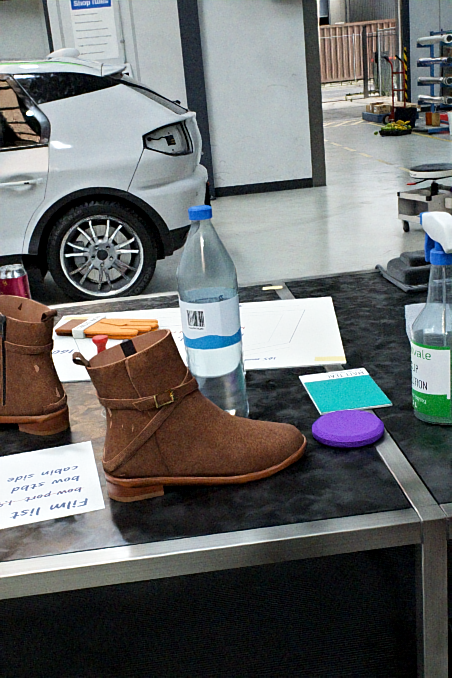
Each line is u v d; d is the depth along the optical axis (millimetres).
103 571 926
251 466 1061
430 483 1022
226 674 1461
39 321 1279
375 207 7432
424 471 1053
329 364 1443
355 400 1274
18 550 963
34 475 1141
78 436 1253
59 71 4757
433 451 1102
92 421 1303
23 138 4865
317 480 1056
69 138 4749
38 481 1123
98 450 1200
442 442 1124
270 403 1306
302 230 6751
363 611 1592
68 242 4898
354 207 7529
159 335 1045
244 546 933
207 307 1169
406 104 15870
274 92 8581
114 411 1017
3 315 1219
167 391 1014
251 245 6382
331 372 1396
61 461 1175
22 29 12890
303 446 1104
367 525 945
